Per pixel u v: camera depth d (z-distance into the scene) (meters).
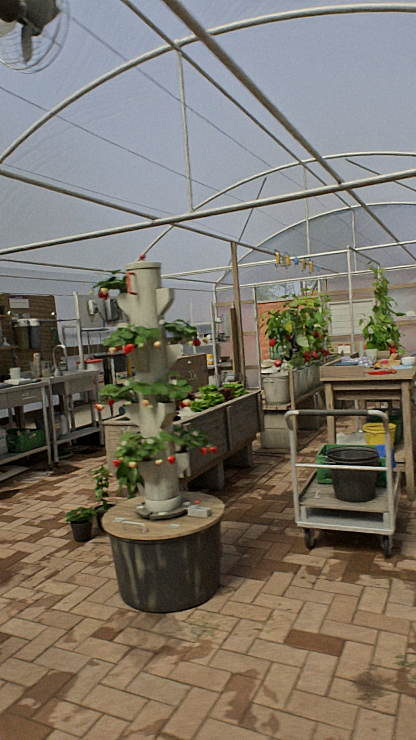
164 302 2.326
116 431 3.489
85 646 2.084
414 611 2.156
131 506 2.583
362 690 1.723
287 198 3.149
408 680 1.757
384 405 7.116
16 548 3.130
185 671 1.884
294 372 5.324
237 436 4.084
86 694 1.810
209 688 1.789
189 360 7.643
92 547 3.054
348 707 1.655
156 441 2.375
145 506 2.483
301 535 2.996
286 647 1.979
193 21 1.351
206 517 2.353
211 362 8.889
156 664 1.938
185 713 1.681
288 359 5.805
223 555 2.812
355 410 2.445
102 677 1.891
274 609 2.250
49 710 1.748
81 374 5.476
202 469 3.667
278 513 3.368
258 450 5.096
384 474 2.888
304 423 5.892
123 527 2.276
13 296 5.400
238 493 3.831
